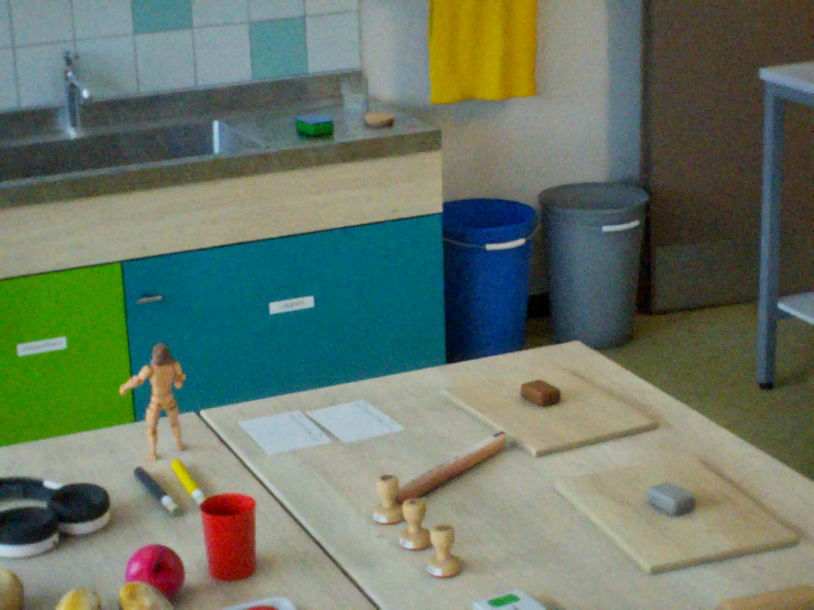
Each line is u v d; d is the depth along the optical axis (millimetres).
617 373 3022
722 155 5056
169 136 4446
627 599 2262
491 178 4983
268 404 2941
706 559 2348
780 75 4264
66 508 2479
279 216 4218
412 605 2267
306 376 4363
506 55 4787
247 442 2791
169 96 4529
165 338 4187
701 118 5003
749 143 5069
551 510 2519
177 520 2529
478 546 2419
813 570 2319
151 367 2710
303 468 2688
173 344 4199
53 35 4377
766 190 4411
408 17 4750
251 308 4254
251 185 4168
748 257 5175
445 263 4687
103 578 2366
